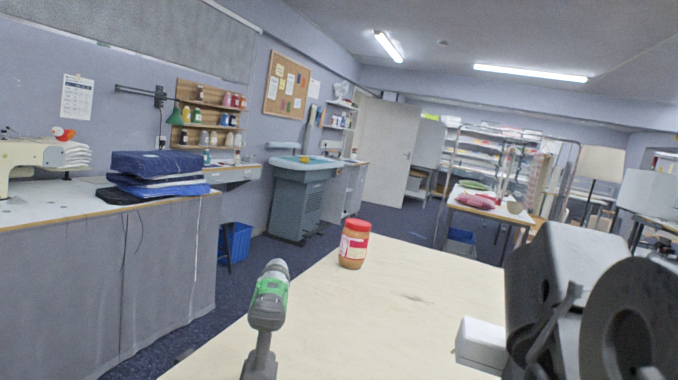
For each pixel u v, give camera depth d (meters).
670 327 0.096
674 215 5.322
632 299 0.114
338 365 0.776
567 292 0.170
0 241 1.213
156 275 1.904
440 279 1.379
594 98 4.804
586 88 4.593
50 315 1.424
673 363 0.088
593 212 8.337
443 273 1.449
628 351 0.127
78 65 1.884
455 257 1.691
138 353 1.887
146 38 2.152
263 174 3.854
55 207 1.487
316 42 4.131
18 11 1.555
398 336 0.931
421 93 5.516
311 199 4.013
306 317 0.939
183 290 2.107
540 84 4.863
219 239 3.103
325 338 0.864
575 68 3.782
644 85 3.939
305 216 3.972
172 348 1.972
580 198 6.464
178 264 2.041
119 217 1.622
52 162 1.594
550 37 3.004
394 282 1.271
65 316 1.477
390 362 0.819
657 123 4.610
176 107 2.311
